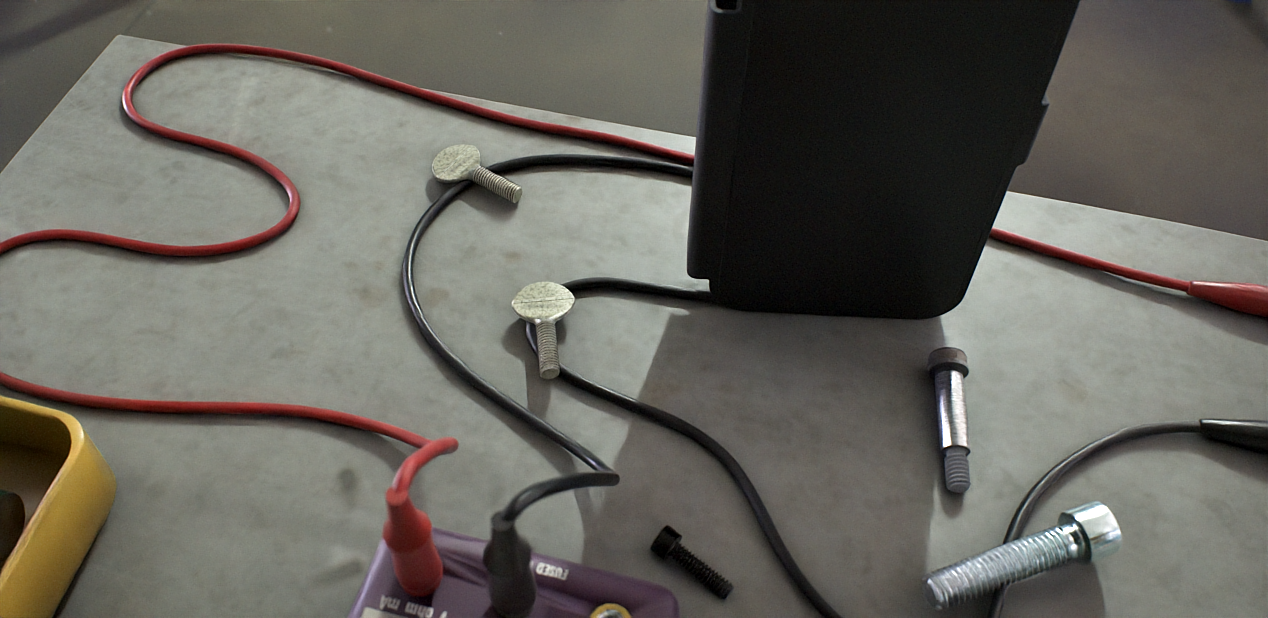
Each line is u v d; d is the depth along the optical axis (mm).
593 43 1629
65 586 270
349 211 360
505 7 1687
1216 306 331
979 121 267
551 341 314
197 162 376
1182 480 293
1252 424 295
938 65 255
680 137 382
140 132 386
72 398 310
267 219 358
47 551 260
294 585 277
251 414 310
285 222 353
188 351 324
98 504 279
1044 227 353
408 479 215
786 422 306
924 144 274
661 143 380
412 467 217
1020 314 330
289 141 382
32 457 294
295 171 373
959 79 257
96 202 364
